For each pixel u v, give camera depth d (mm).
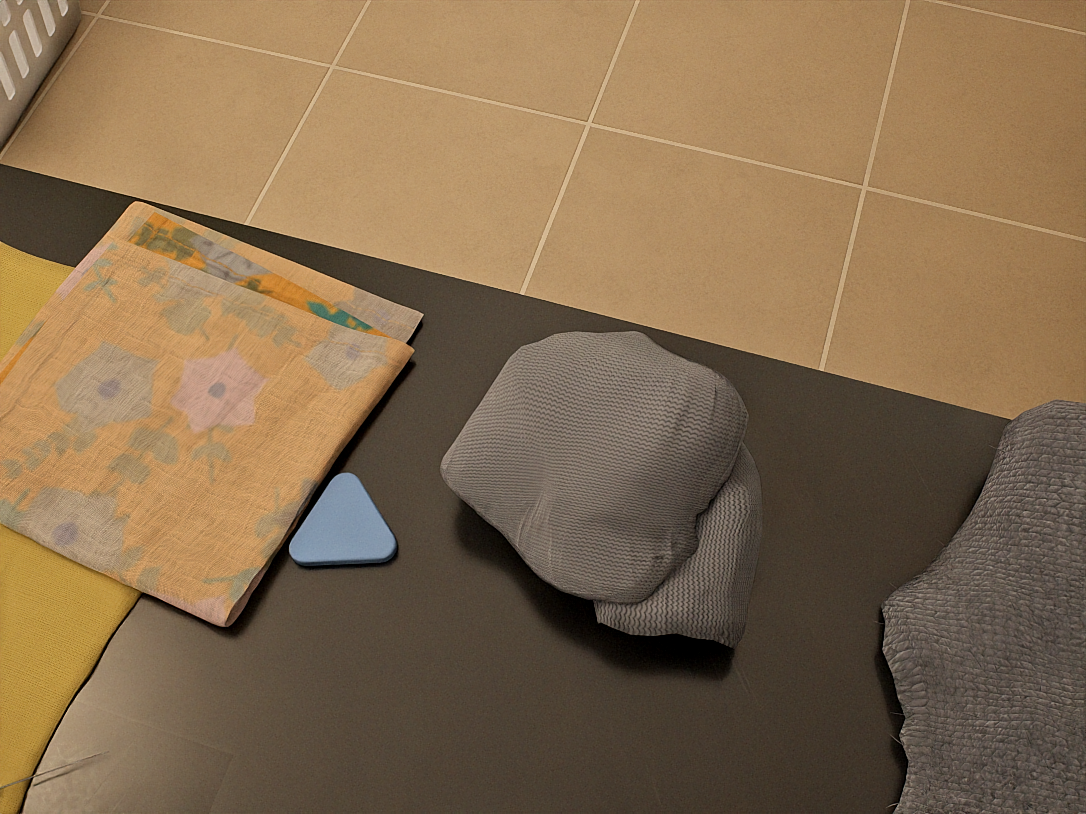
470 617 422
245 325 475
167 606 426
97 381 463
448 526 439
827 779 393
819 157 1449
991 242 1384
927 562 429
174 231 502
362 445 456
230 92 1516
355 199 1429
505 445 407
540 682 411
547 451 399
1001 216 1402
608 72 1522
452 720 405
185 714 407
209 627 422
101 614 423
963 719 391
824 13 1566
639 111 1489
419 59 1538
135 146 1476
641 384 396
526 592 426
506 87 1511
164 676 413
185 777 397
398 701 408
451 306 486
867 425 456
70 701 409
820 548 432
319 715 406
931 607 410
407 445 455
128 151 1472
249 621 423
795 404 461
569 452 396
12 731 403
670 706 406
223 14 1585
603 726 403
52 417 456
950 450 450
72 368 466
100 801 393
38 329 476
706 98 1497
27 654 417
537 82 1515
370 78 1523
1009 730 381
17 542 436
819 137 1464
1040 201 1412
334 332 475
